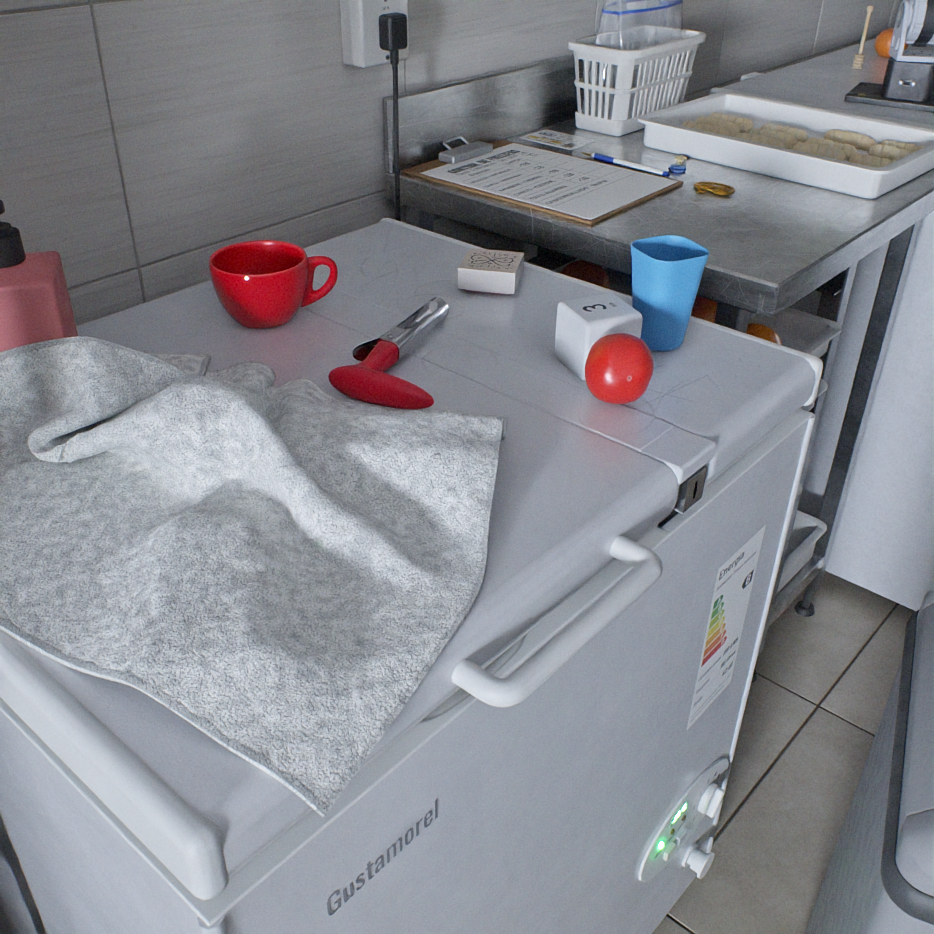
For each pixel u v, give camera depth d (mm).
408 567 665
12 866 893
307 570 665
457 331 1005
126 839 572
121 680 562
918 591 1853
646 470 790
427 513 721
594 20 1617
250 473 722
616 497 758
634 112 1533
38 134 998
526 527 724
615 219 1210
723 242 1146
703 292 1104
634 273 941
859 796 1077
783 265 1087
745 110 1600
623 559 738
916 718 830
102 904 693
